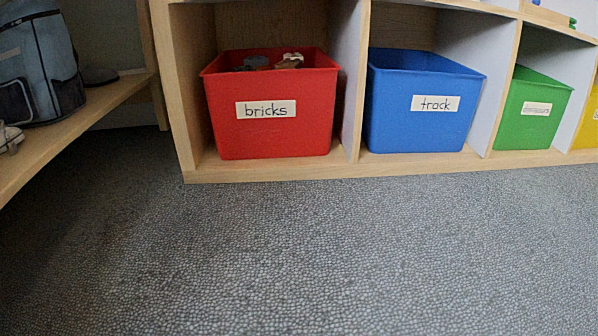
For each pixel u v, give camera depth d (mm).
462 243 439
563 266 359
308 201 555
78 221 489
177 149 562
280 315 347
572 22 487
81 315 315
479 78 536
